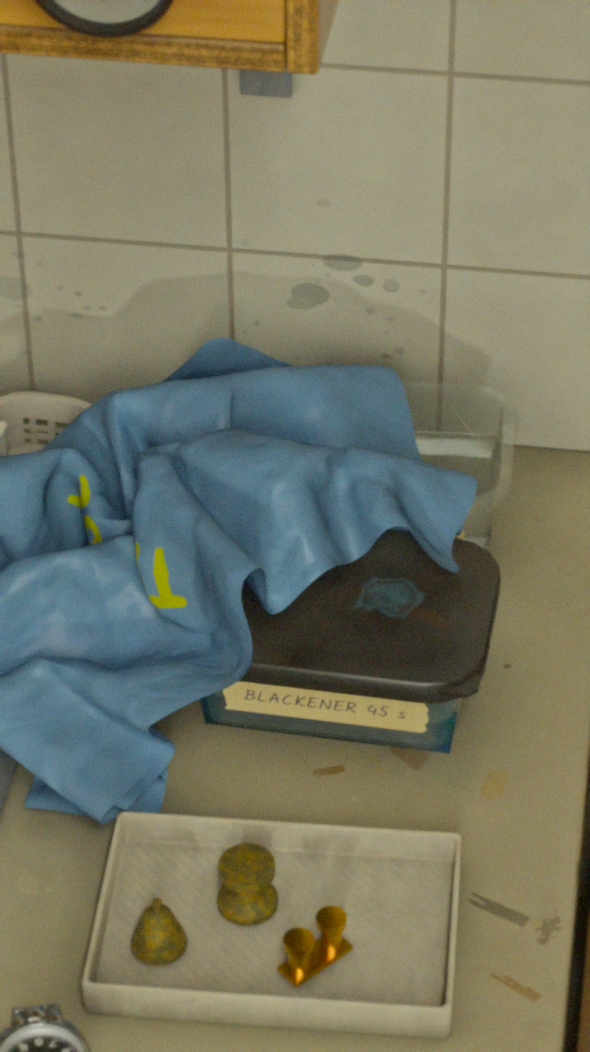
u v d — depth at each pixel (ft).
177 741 3.972
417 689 3.817
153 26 3.137
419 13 4.036
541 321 4.357
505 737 3.973
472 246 4.285
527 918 3.692
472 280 4.327
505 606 4.205
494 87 4.097
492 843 3.804
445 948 3.640
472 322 4.379
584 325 4.349
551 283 4.307
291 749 3.957
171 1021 3.554
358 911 3.693
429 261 4.316
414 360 4.445
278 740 3.972
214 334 4.472
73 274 4.438
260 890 3.670
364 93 4.137
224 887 3.707
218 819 3.763
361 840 3.759
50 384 4.592
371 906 3.701
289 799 3.875
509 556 4.300
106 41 3.159
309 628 3.911
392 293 4.366
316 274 4.365
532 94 4.094
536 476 4.462
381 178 4.230
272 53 3.136
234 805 3.867
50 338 4.529
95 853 3.794
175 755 3.948
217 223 4.331
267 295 4.406
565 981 3.606
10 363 4.576
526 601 4.214
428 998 3.571
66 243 4.400
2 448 4.184
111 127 4.245
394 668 3.837
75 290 4.458
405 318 4.394
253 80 4.133
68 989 3.598
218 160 4.254
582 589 4.235
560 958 3.635
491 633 3.931
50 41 3.171
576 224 4.230
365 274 4.350
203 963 3.622
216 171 4.268
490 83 4.093
